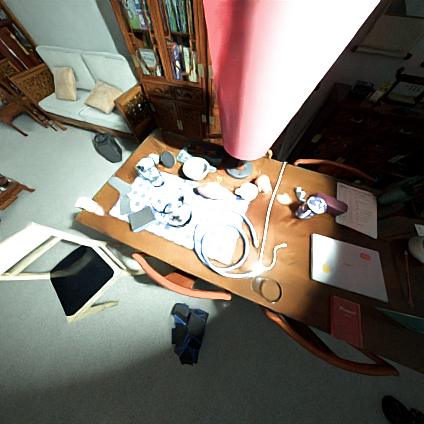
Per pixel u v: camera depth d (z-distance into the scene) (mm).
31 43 1767
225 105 384
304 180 736
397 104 949
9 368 981
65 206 1611
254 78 281
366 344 433
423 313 468
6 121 1984
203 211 648
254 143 463
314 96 1241
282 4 184
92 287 830
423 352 421
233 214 640
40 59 1942
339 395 917
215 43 278
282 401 910
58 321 1115
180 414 887
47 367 987
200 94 1294
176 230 608
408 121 903
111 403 908
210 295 508
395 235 597
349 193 689
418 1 708
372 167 1267
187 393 932
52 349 1034
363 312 473
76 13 1339
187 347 944
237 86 312
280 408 895
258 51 239
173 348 1043
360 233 603
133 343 1056
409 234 598
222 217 634
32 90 1808
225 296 509
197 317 1008
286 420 870
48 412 885
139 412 890
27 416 875
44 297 1193
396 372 408
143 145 865
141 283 1248
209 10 244
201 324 989
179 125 1710
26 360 1003
